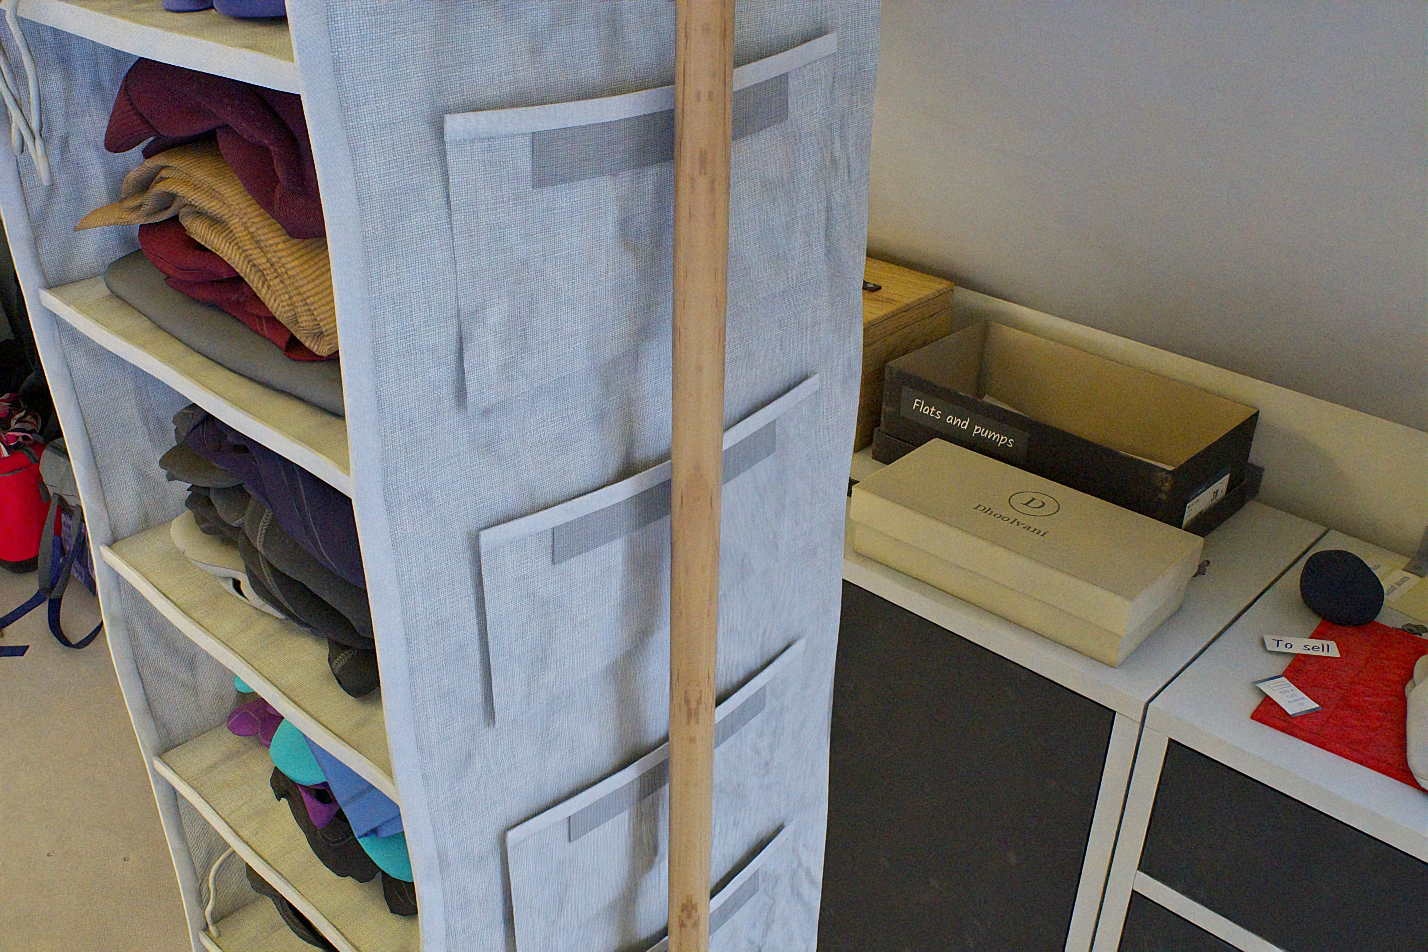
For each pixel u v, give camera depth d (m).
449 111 0.469
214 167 0.571
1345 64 0.741
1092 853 1.158
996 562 1.142
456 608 0.556
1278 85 0.797
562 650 0.606
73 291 0.680
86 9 0.529
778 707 0.767
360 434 0.489
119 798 2.388
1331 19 0.708
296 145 0.522
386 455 0.503
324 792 0.760
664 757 0.688
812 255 0.645
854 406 0.725
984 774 1.217
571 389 0.563
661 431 0.614
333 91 0.434
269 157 0.539
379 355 0.483
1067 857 1.181
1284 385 1.313
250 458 0.627
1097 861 1.157
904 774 1.291
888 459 1.407
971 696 1.196
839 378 0.705
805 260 0.643
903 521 1.197
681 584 0.611
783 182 0.607
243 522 0.654
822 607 0.782
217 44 0.466
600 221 0.529
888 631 1.240
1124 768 1.102
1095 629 1.103
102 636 2.822
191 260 0.581
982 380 1.522
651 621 0.649
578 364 0.552
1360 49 0.720
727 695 0.734
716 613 0.625
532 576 0.574
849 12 0.616
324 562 0.608
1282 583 1.226
